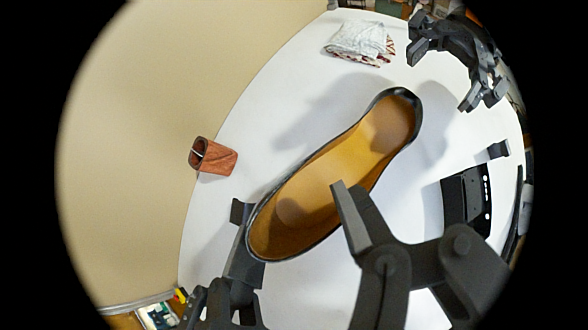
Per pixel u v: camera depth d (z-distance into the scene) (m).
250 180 0.303
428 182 0.180
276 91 0.321
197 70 0.211
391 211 0.201
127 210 0.167
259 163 0.302
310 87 0.290
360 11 0.283
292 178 0.111
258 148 0.309
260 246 0.061
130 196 0.174
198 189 0.368
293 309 0.222
